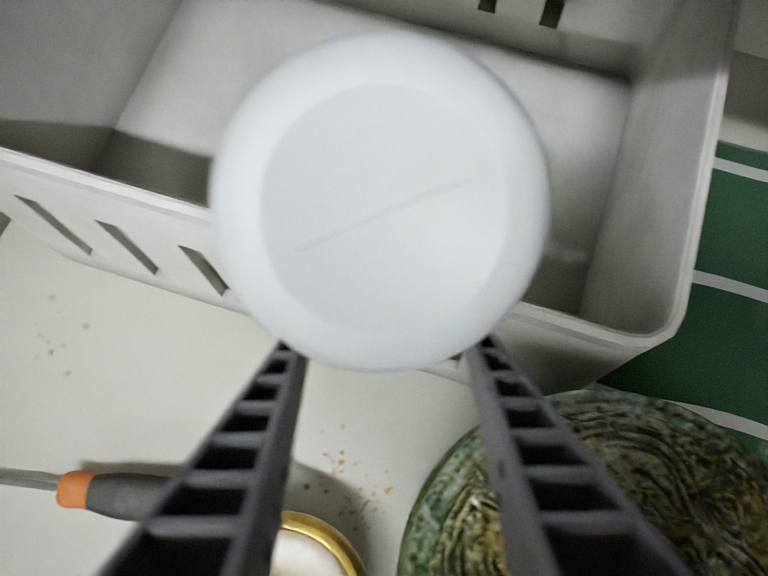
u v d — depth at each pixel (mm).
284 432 120
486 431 127
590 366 331
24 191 365
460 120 118
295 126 116
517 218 122
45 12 434
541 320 287
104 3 489
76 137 503
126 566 86
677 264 295
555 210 515
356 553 398
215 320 497
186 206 307
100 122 527
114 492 427
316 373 482
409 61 114
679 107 374
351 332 126
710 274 502
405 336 127
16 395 481
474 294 125
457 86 116
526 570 92
